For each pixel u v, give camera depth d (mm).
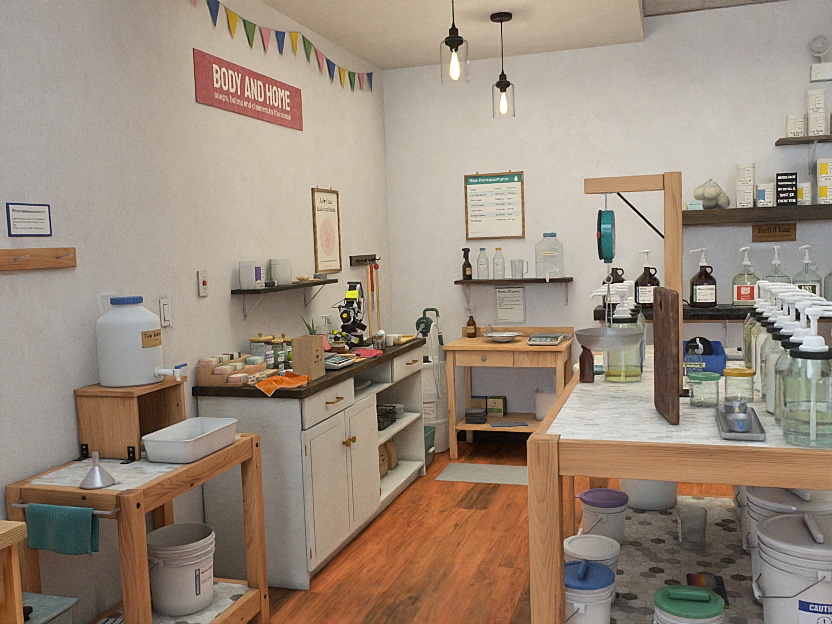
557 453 2259
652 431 2331
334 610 3296
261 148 4183
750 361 3043
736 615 2629
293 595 3452
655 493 3643
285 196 4439
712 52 5228
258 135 4154
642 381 3130
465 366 5898
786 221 5188
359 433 4016
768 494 2681
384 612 3262
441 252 5934
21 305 2635
